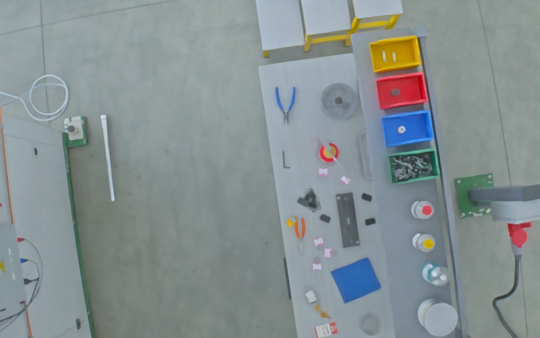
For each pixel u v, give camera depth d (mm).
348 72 2794
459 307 2229
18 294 2381
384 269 2742
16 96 3622
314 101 2787
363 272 2732
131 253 3564
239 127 3605
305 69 2796
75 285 3379
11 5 3657
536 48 3628
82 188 3587
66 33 3644
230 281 3553
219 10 3647
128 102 3616
